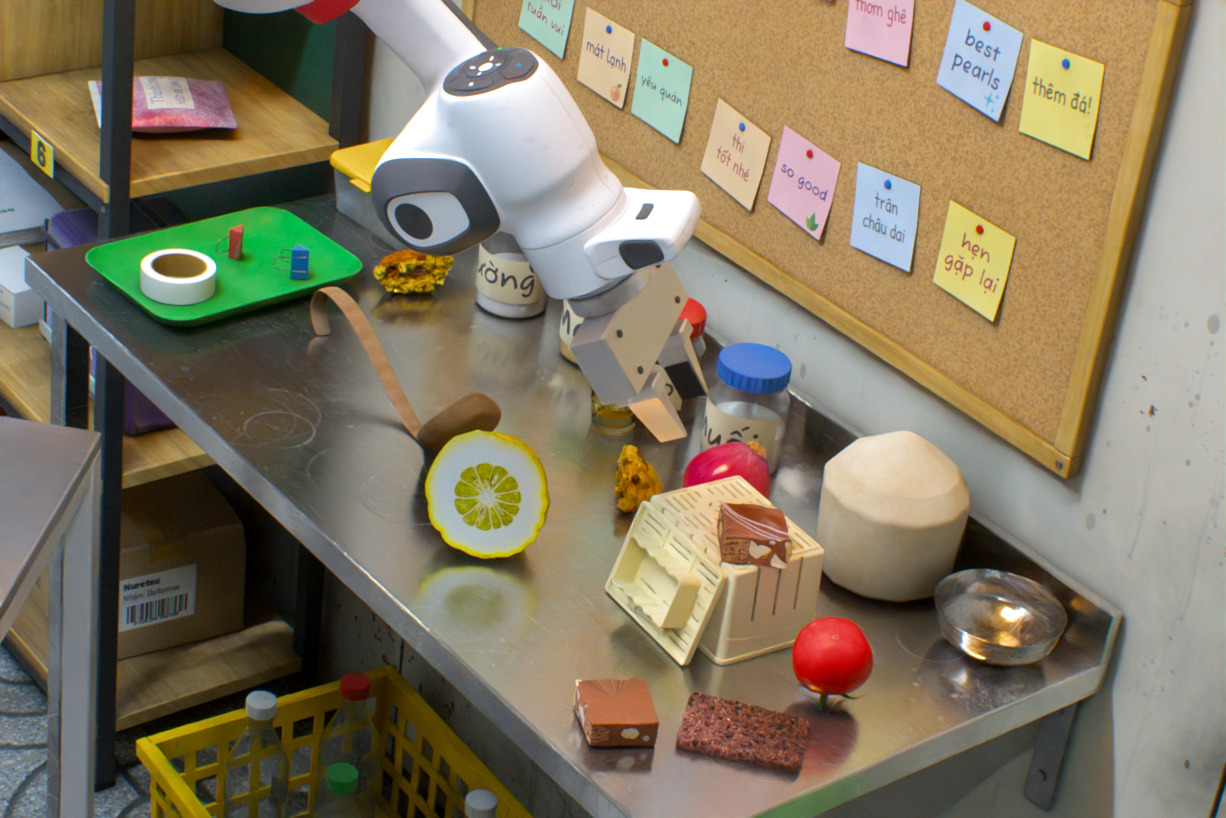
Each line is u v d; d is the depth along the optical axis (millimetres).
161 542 2982
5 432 2162
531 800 2805
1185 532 1937
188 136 2710
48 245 2908
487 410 2109
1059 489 2036
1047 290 1983
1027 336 2011
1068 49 1910
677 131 2309
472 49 1866
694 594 1948
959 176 2034
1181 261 1881
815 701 1931
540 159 1748
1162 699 1994
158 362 2270
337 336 2354
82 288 2377
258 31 2867
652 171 2359
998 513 2100
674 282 1891
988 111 1985
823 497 2059
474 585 2015
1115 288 1924
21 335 3013
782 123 2195
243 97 2821
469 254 2540
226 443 2163
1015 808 2162
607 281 1793
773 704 1921
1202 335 1880
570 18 2408
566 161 1756
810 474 2235
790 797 1823
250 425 2192
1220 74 1813
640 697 1866
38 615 3092
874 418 2200
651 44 2317
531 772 2792
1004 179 1994
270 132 2746
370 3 1846
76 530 2204
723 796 1814
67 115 2721
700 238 2315
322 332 2351
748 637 1961
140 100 2686
